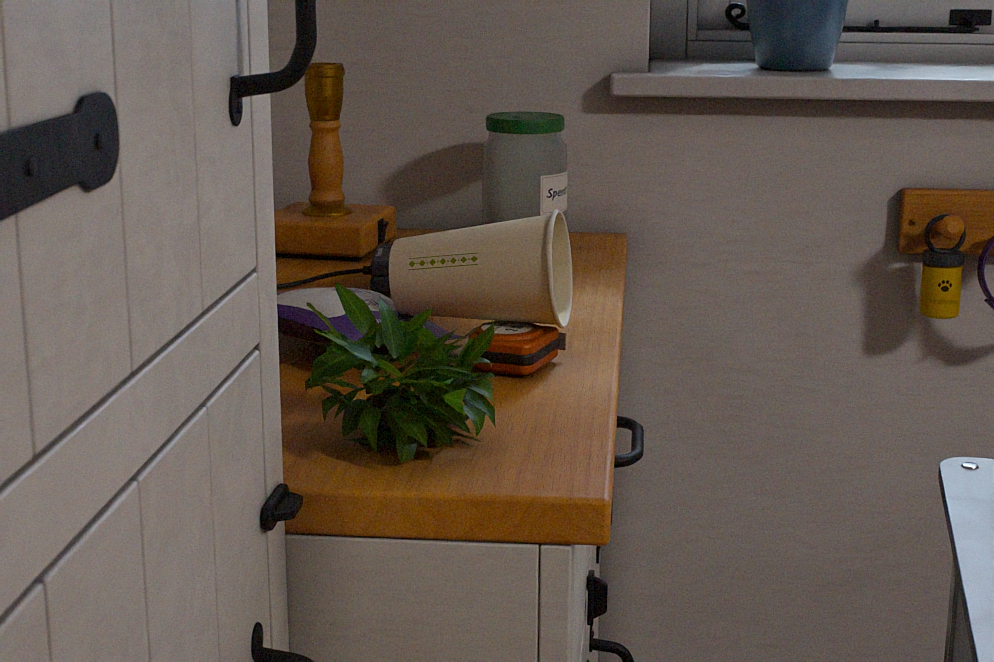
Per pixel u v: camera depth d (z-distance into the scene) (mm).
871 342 1690
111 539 603
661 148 1658
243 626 814
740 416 1726
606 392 1093
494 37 1645
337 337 958
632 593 1792
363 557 909
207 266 728
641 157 1662
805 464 1733
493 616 911
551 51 1643
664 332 1709
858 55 1798
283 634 910
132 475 629
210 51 723
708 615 1790
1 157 482
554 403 1067
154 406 655
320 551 911
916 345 1686
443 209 1697
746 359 1708
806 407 1716
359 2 1648
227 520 776
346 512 903
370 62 1664
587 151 1666
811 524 1750
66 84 543
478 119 1668
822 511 1745
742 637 1793
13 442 505
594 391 1095
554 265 1198
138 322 629
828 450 1726
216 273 744
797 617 1780
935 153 1632
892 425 1712
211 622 751
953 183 1638
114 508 607
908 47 1791
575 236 1654
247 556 819
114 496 616
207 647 745
